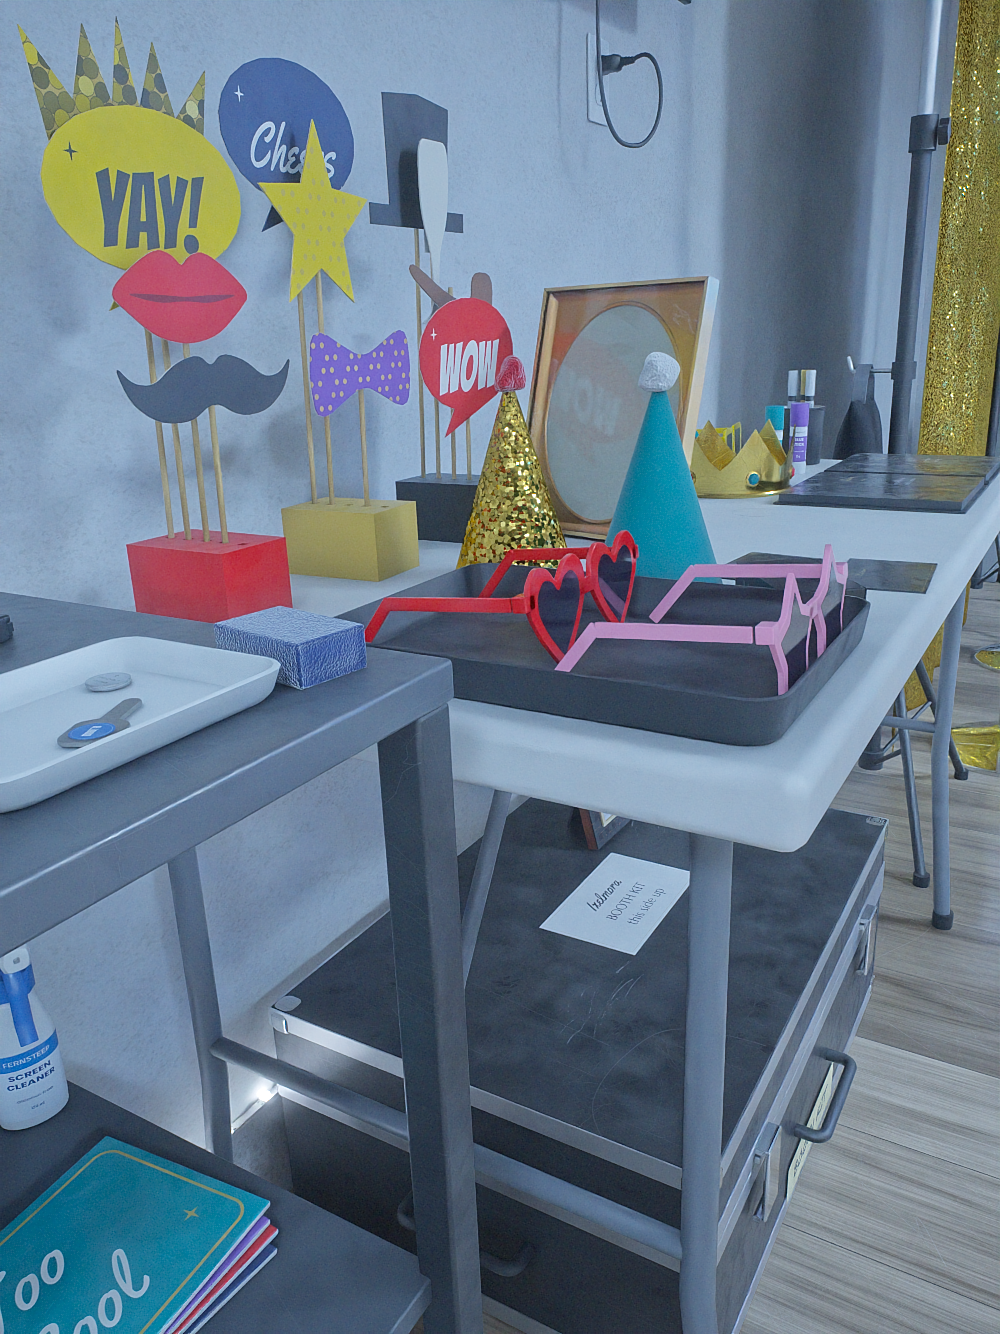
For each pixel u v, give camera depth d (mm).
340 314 1098
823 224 2673
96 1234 622
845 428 1794
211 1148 968
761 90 2137
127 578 902
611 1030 1012
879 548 980
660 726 550
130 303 708
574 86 1466
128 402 879
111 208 703
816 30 2407
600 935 1169
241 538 813
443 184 1026
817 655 628
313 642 464
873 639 705
